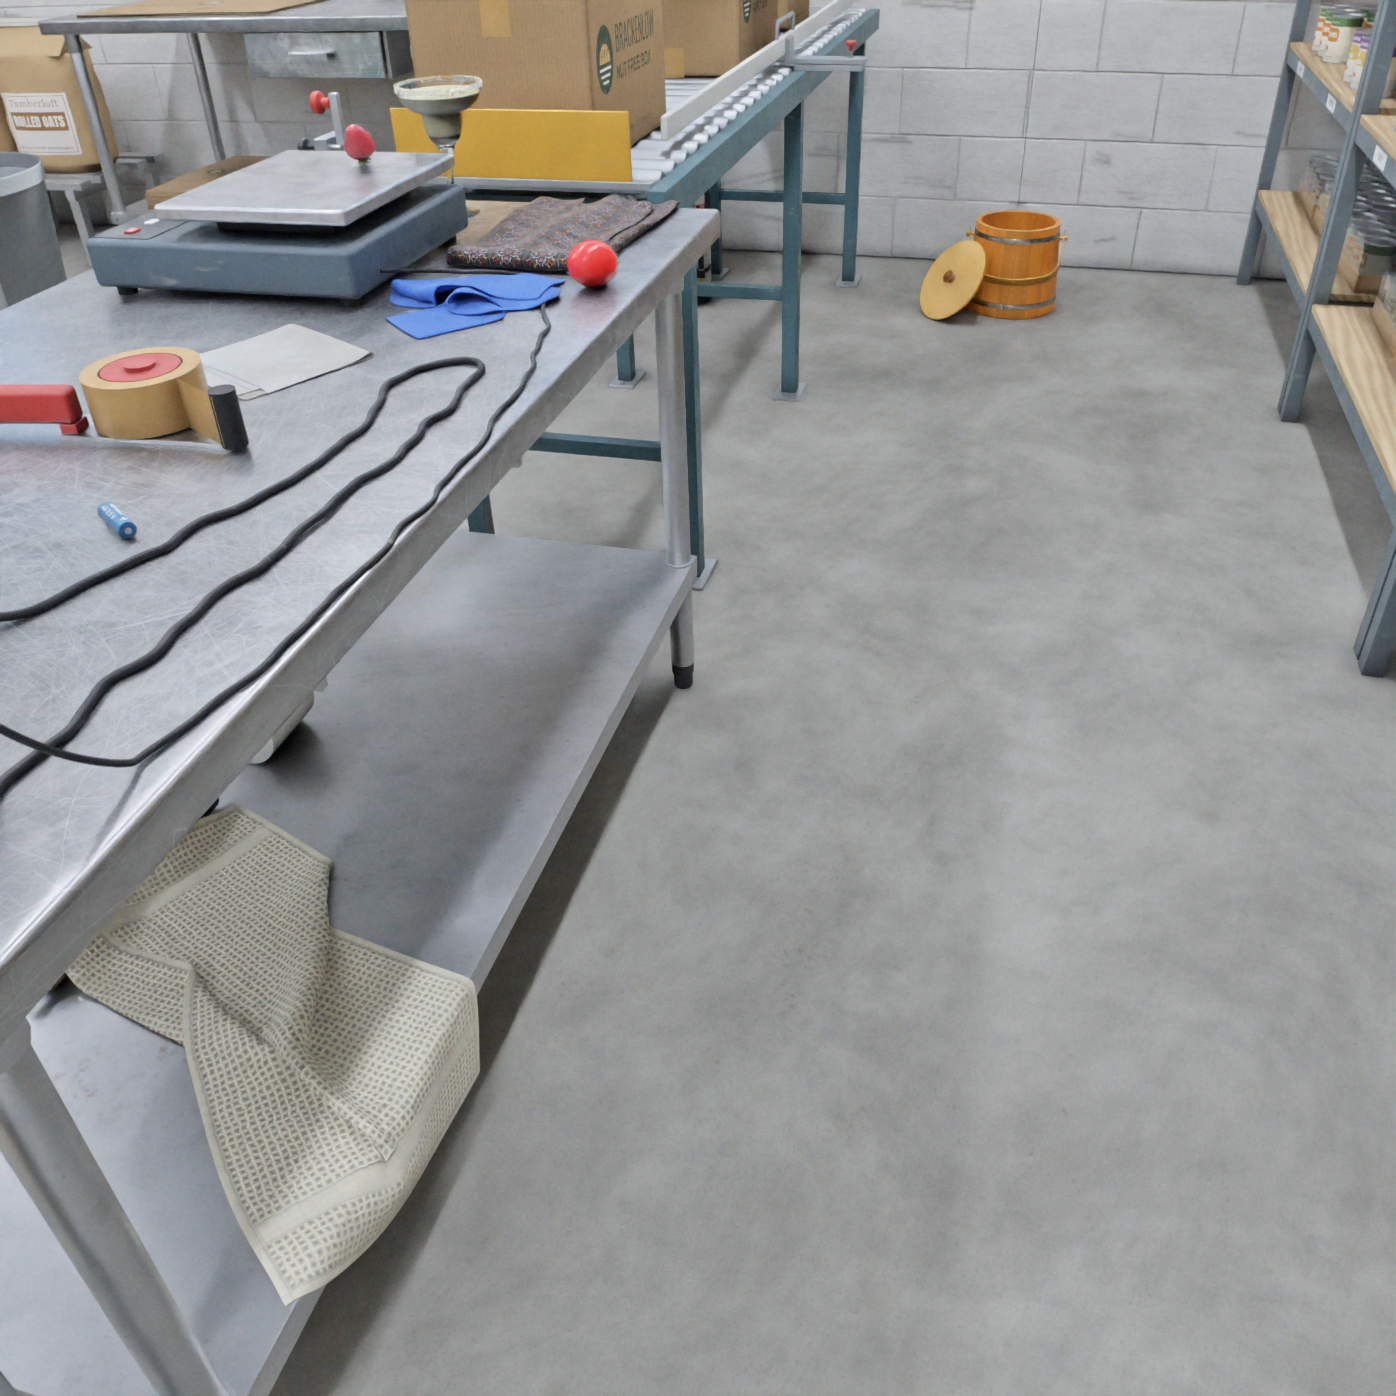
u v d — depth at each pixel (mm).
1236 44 3606
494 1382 1184
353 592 872
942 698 2096
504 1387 1180
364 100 4395
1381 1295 1225
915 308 3786
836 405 3165
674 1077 1474
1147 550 2499
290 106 4478
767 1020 1541
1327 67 3108
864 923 1673
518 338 1296
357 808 1517
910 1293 1246
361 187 1422
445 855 1443
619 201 1687
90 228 4406
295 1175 1096
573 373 1240
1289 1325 1205
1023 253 3575
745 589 2413
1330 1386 1155
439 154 1560
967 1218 1313
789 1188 1348
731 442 2991
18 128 4346
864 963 1614
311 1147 1119
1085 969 1594
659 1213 1328
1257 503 2659
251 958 1313
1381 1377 1159
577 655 1785
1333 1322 1205
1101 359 3391
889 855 1782
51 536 953
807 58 2749
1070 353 3435
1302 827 1804
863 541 2561
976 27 3762
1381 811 1828
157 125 4656
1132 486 2740
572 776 1557
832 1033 1522
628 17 1984
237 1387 945
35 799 687
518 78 1892
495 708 1683
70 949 631
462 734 1636
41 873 637
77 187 4284
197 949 1325
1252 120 3710
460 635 1839
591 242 1398
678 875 1760
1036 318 3684
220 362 1252
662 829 1842
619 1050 1509
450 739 1628
